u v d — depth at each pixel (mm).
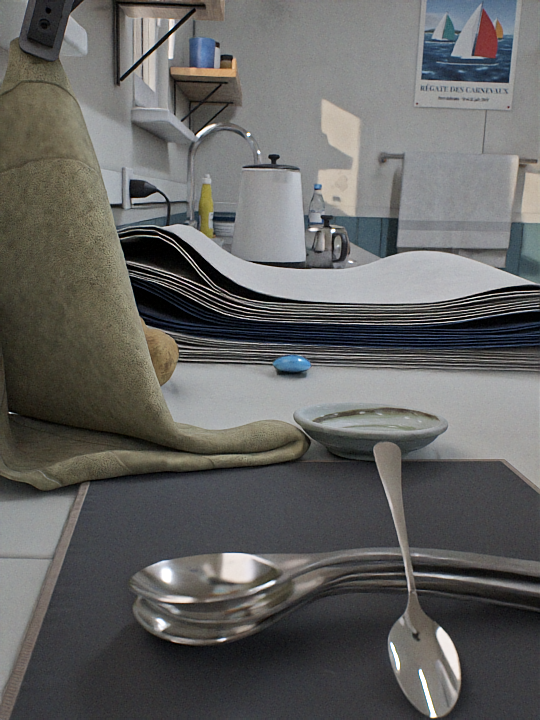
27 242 435
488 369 733
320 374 691
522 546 347
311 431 450
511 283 828
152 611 270
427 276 958
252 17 2986
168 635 251
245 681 244
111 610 282
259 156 2139
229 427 523
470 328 749
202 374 674
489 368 733
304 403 591
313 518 370
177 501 384
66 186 418
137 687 239
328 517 371
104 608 283
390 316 752
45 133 418
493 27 2999
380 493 404
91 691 236
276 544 341
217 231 2946
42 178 421
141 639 264
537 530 365
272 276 1052
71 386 458
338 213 3149
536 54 3028
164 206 2237
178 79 2359
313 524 363
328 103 3059
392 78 3042
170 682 242
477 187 2997
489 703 237
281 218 1475
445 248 3091
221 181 3120
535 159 2999
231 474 424
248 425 446
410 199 3010
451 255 1115
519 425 552
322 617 282
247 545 339
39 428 499
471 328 748
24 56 416
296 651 261
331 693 239
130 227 703
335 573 271
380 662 256
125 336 417
